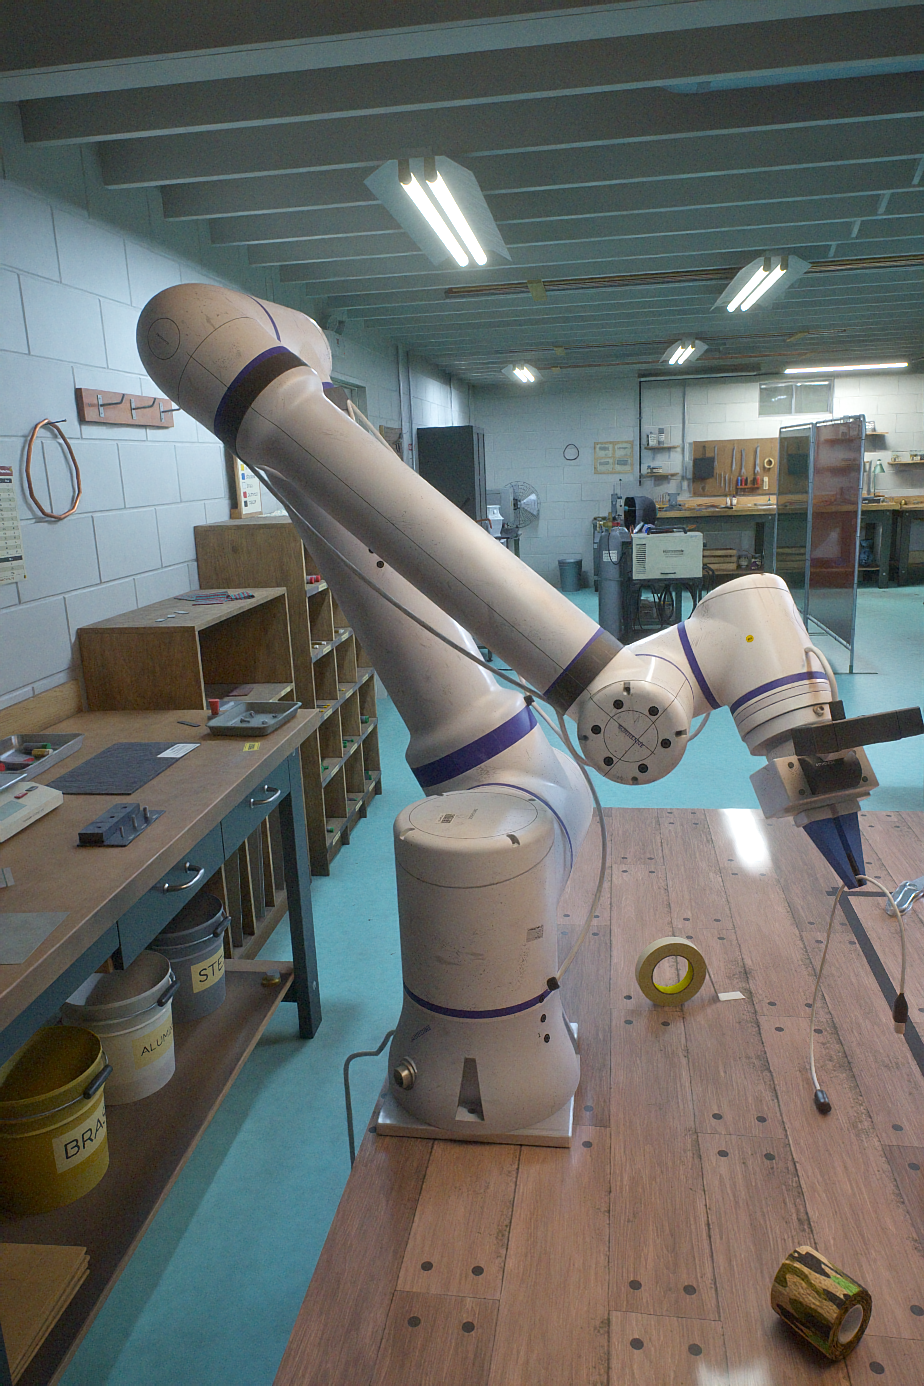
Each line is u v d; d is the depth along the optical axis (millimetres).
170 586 3231
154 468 3123
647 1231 803
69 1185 1791
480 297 5009
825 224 4020
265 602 3364
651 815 1727
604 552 7185
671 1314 725
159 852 1623
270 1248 1929
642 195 3359
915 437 10578
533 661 895
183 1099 2084
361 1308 742
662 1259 775
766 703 935
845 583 6676
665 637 1005
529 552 11462
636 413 10917
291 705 2501
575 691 888
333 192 3116
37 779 2048
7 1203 1784
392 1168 888
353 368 5674
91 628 2642
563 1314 729
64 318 2604
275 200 3146
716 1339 703
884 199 3536
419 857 884
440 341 7060
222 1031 2332
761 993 1147
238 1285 1844
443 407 8960
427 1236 808
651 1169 873
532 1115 915
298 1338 719
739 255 4458
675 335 7205
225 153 2751
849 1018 1089
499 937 885
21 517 2402
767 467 10809
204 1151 2213
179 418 3313
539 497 10997
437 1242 802
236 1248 1932
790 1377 672
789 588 8652
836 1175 856
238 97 2334
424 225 3272
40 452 2486
